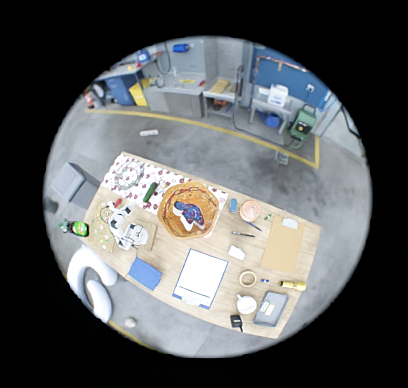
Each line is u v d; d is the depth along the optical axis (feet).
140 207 3.016
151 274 2.311
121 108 8.476
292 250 2.528
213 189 3.054
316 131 6.518
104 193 3.195
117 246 2.747
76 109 10.016
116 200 3.108
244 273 2.403
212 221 2.573
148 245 2.691
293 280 2.327
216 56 4.935
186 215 2.549
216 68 5.584
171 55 5.481
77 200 4.205
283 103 5.317
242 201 2.938
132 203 2.176
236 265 2.536
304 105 5.091
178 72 6.624
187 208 2.725
